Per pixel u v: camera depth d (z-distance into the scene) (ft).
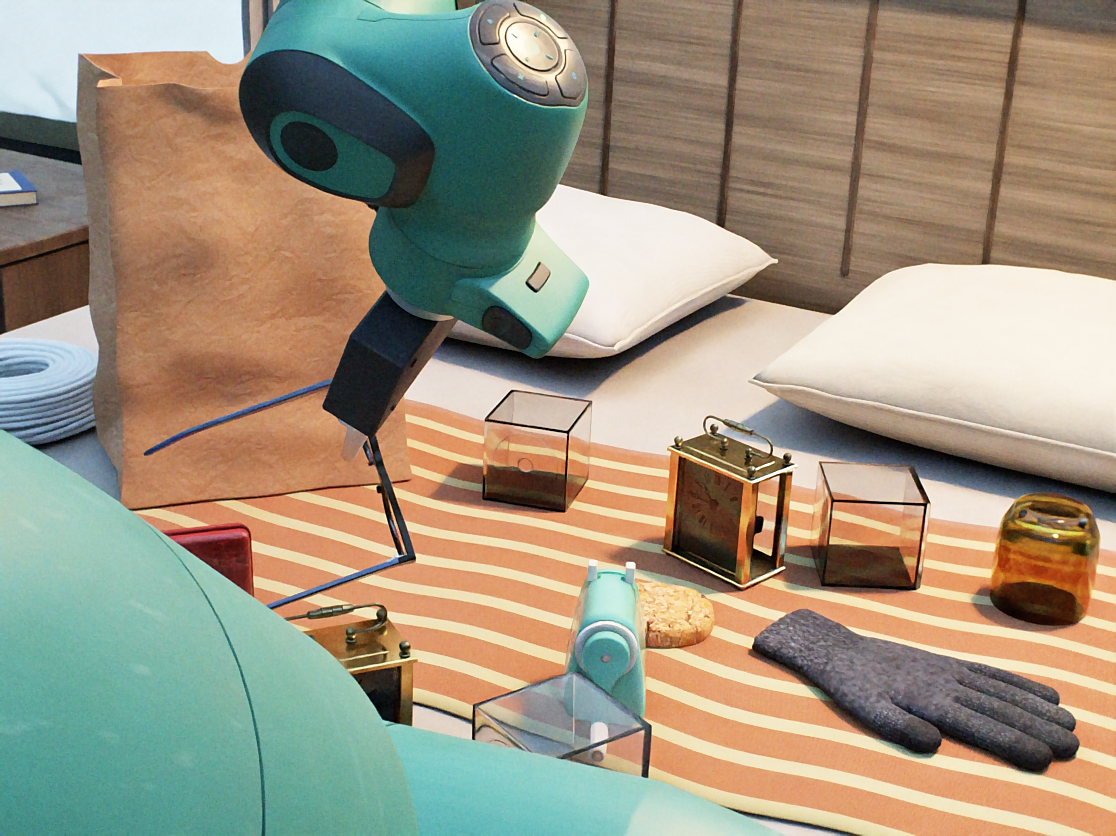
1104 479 4.900
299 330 4.601
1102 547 4.721
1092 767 3.655
